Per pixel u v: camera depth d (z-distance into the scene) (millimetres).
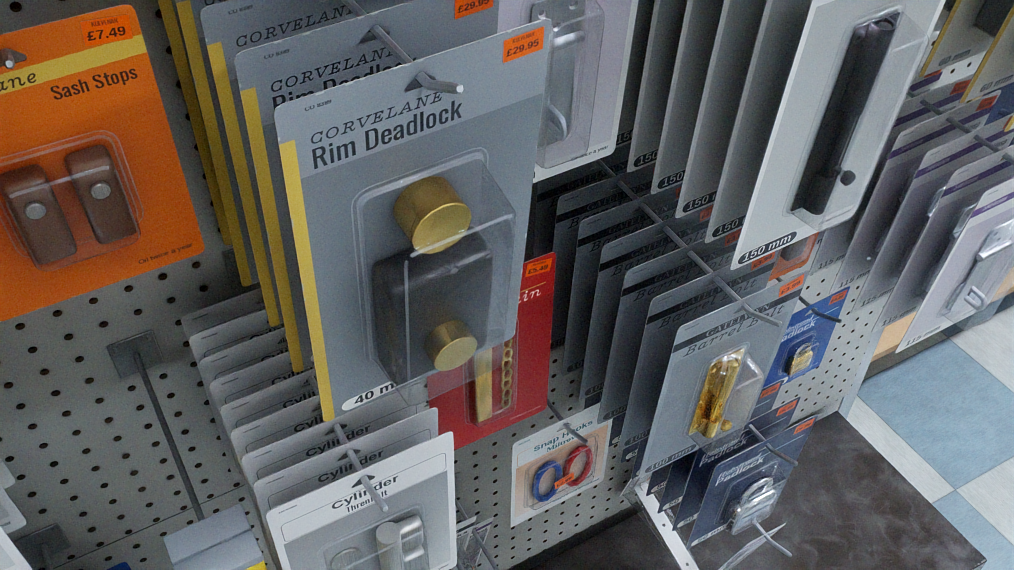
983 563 1355
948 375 2198
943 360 2228
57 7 566
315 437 642
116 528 877
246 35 487
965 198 859
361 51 472
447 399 805
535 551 1333
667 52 711
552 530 1318
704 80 702
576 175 834
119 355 750
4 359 702
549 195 835
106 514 859
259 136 476
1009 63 828
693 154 701
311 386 668
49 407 751
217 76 495
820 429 1508
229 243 720
